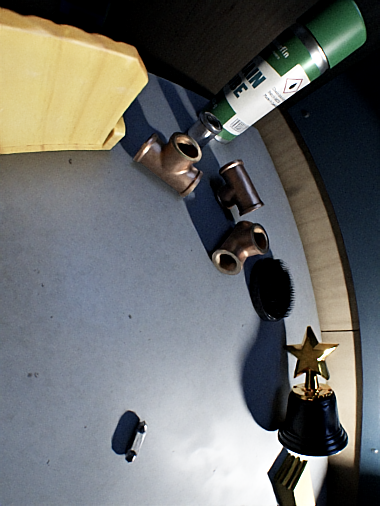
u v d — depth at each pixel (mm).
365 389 249
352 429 267
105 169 131
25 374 73
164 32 574
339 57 109
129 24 840
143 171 153
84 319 102
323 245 325
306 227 348
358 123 219
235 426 147
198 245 171
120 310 117
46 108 67
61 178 109
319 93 251
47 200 101
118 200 133
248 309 194
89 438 80
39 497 51
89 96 70
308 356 187
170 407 118
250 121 208
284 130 339
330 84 231
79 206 114
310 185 326
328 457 301
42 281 92
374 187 226
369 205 238
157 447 102
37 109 64
